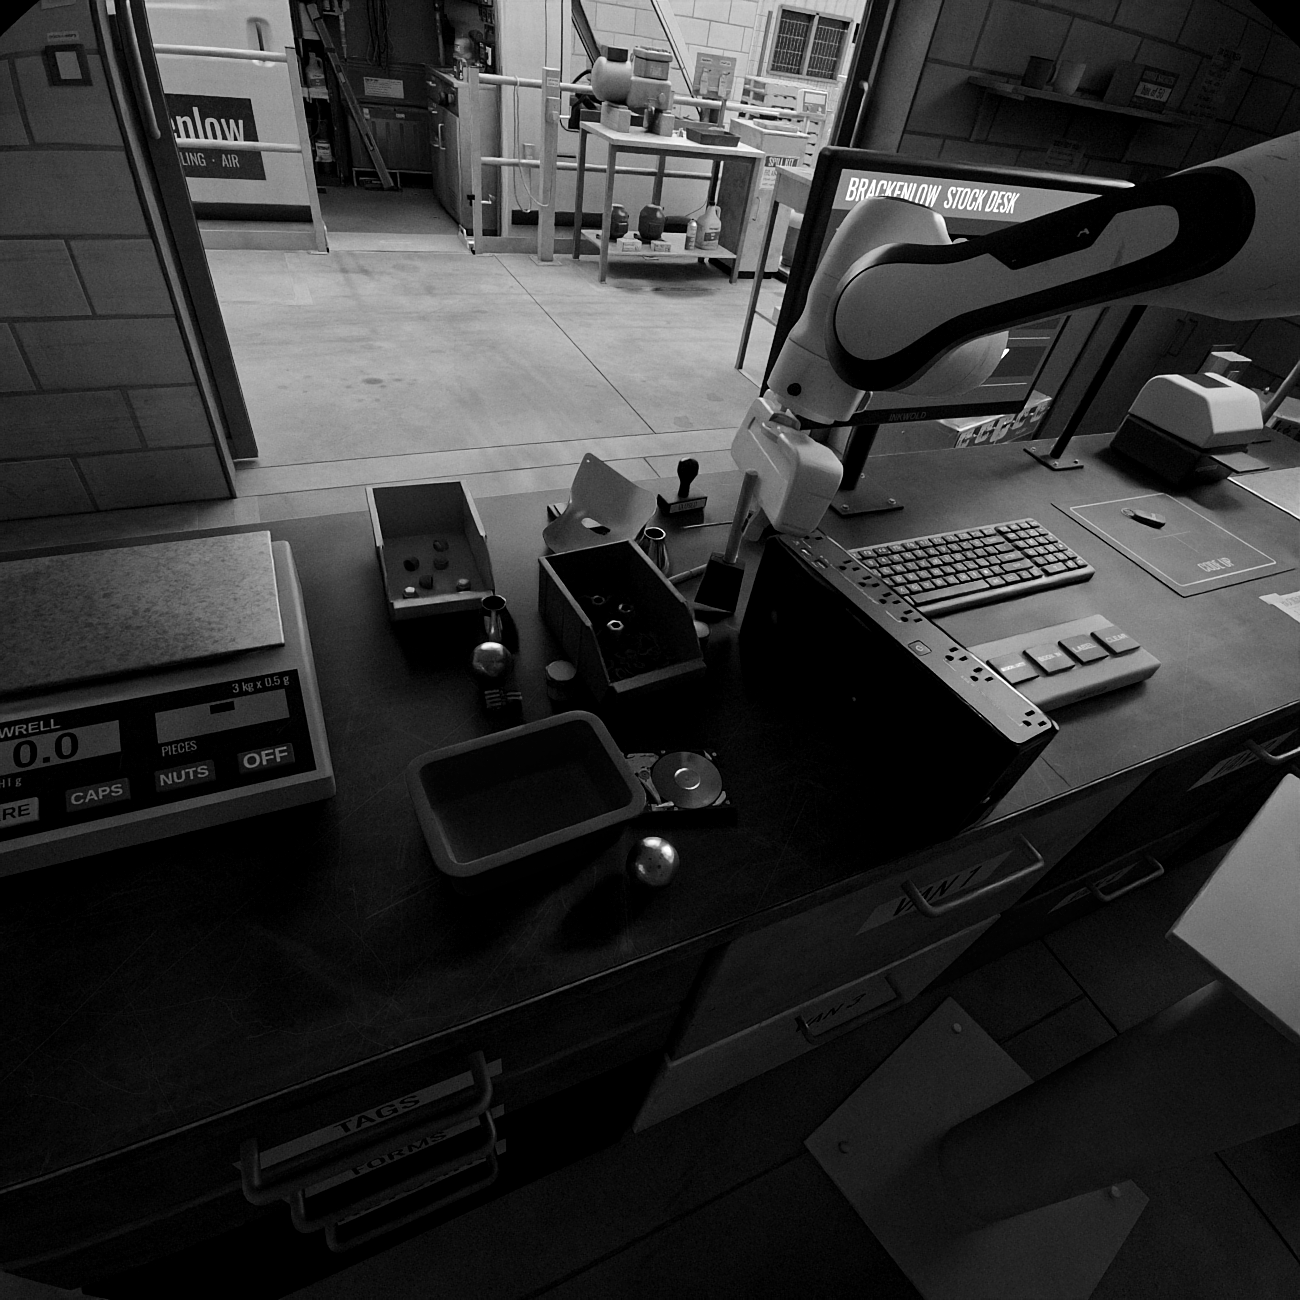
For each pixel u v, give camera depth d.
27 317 1.848
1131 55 2.582
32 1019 0.447
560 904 0.554
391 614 0.741
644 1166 1.185
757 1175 1.202
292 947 0.503
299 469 2.580
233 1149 0.483
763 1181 1.191
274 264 4.125
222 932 0.503
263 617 0.606
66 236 1.769
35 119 1.595
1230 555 1.118
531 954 0.522
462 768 0.585
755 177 4.560
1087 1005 1.491
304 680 0.594
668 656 0.757
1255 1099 0.710
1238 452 1.272
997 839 0.735
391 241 4.712
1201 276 0.412
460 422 2.995
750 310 3.610
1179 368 3.091
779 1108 1.276
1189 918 0.633
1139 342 2.860
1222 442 1.238
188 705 0.560
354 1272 1.039
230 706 0.567
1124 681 0.820
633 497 0.885
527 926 0.537
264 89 3.902
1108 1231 1.187
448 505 0.854
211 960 0.489
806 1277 1.104
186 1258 0.623
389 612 0.768
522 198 4.888
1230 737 0.843
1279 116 2.811
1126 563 1.058
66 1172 0.395
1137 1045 0.847
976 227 0.795
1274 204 0.389
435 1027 0.478
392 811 0.593
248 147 3.895
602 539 0.874
